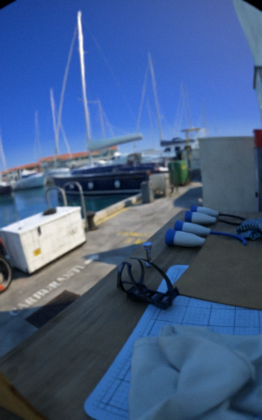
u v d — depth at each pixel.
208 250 0.604
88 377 0.264
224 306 0.380
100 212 4.497
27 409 0.144
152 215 4.239
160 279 0.527
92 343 0.341
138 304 0.442
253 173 2.575
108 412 0.197
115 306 0.444
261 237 0.651
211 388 0.170
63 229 2.799
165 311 0.403
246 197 2.725
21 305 1.799
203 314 0.372
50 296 1.947
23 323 1.541
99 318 0.409
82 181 14.137
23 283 2.212
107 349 0.324
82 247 3.102
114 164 13.307
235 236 0.673
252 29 1.142
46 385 0.242
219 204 2.965
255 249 0.569
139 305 0.439
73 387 0.243
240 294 0.396
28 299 1.901
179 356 0.259
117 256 2.686
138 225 3.757
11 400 0.137
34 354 0.309
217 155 2.768
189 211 0.872
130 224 3.868
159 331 0.337
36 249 2.423
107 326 0.384
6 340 1.315
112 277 0.566
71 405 0.209
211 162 2.844
